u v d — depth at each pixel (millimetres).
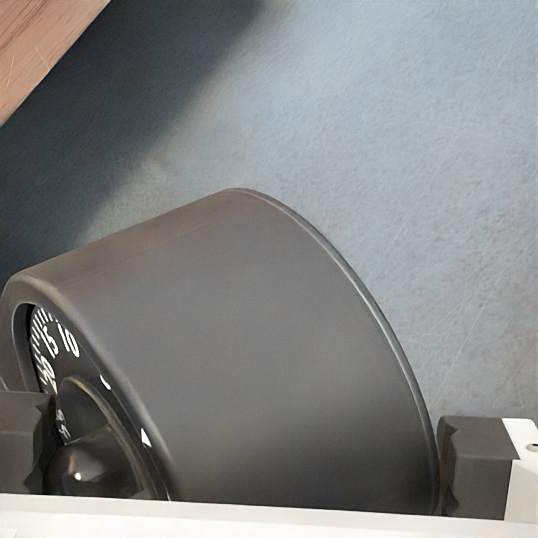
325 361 159
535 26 517
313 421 157
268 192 551
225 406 152
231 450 151
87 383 174
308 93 592
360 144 534
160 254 168
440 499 175
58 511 123
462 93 515
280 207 177
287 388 156
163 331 155
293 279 164
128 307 158
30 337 207
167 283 162
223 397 153
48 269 170
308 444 156
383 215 489
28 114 784
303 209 525
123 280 163
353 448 160
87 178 671
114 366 151
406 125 523
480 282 429
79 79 775
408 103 534
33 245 653
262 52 651
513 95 493
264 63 641
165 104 677
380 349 163
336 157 538
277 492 154
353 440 160
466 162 481
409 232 471
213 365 154
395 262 464
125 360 152
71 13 493
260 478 153
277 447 154
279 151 571
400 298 448
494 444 165
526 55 507
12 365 207
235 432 152
